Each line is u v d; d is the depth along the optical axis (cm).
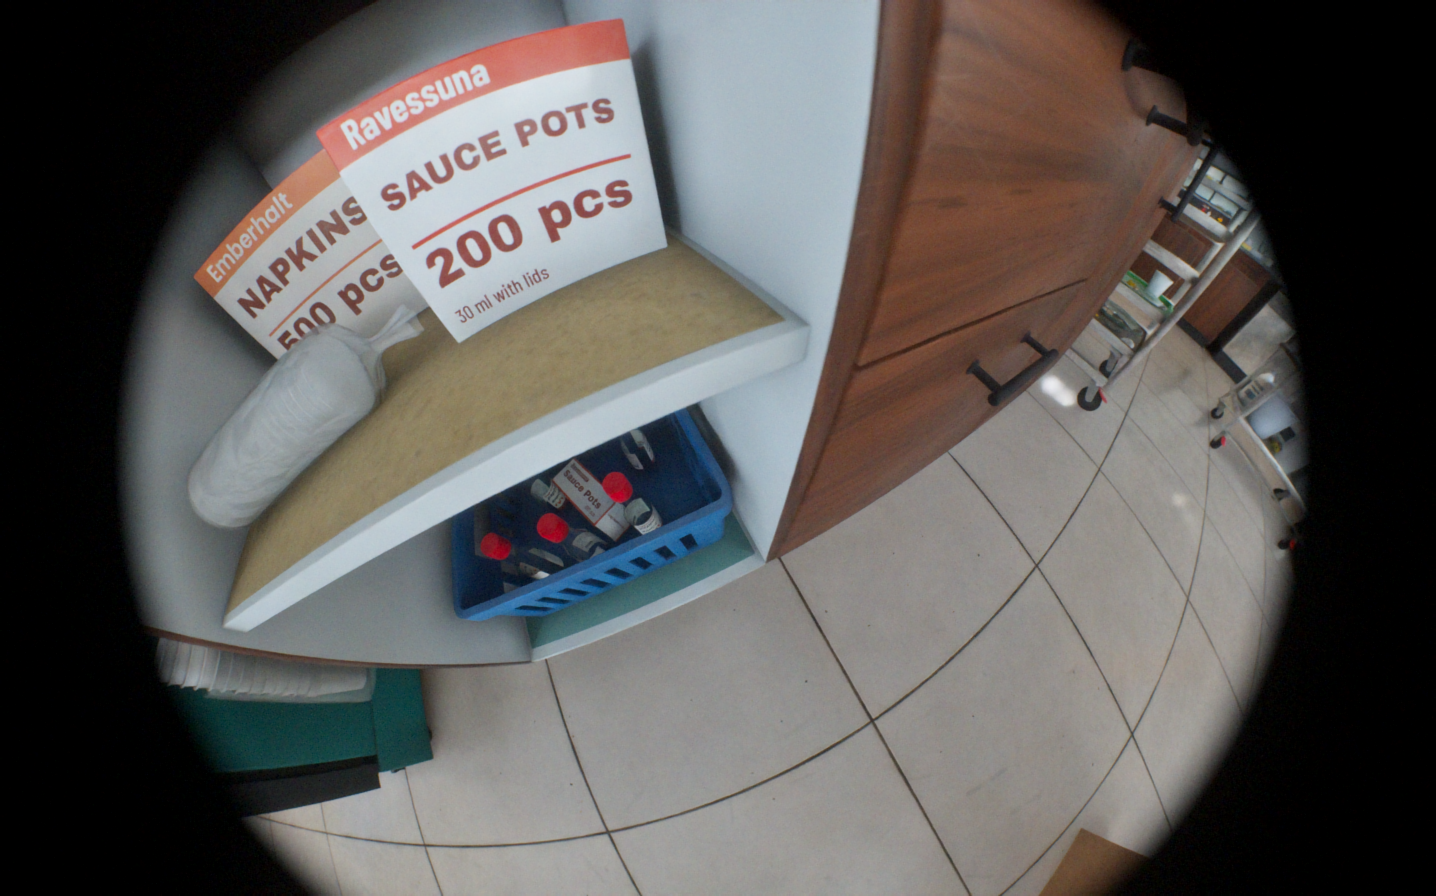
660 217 15.2
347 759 18.9
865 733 36.6
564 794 33.5
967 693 36.3
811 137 6.0
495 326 14.2
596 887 23.1
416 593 24.5
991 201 6.9
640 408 10.5
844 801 30.5
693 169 12.5
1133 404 62.3
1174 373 68.1
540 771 35.7
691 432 37.7
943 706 36.2
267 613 6.7
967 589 46.4
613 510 42.6
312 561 7.2
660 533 31.0
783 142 6.9
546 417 9.7
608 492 33.5
